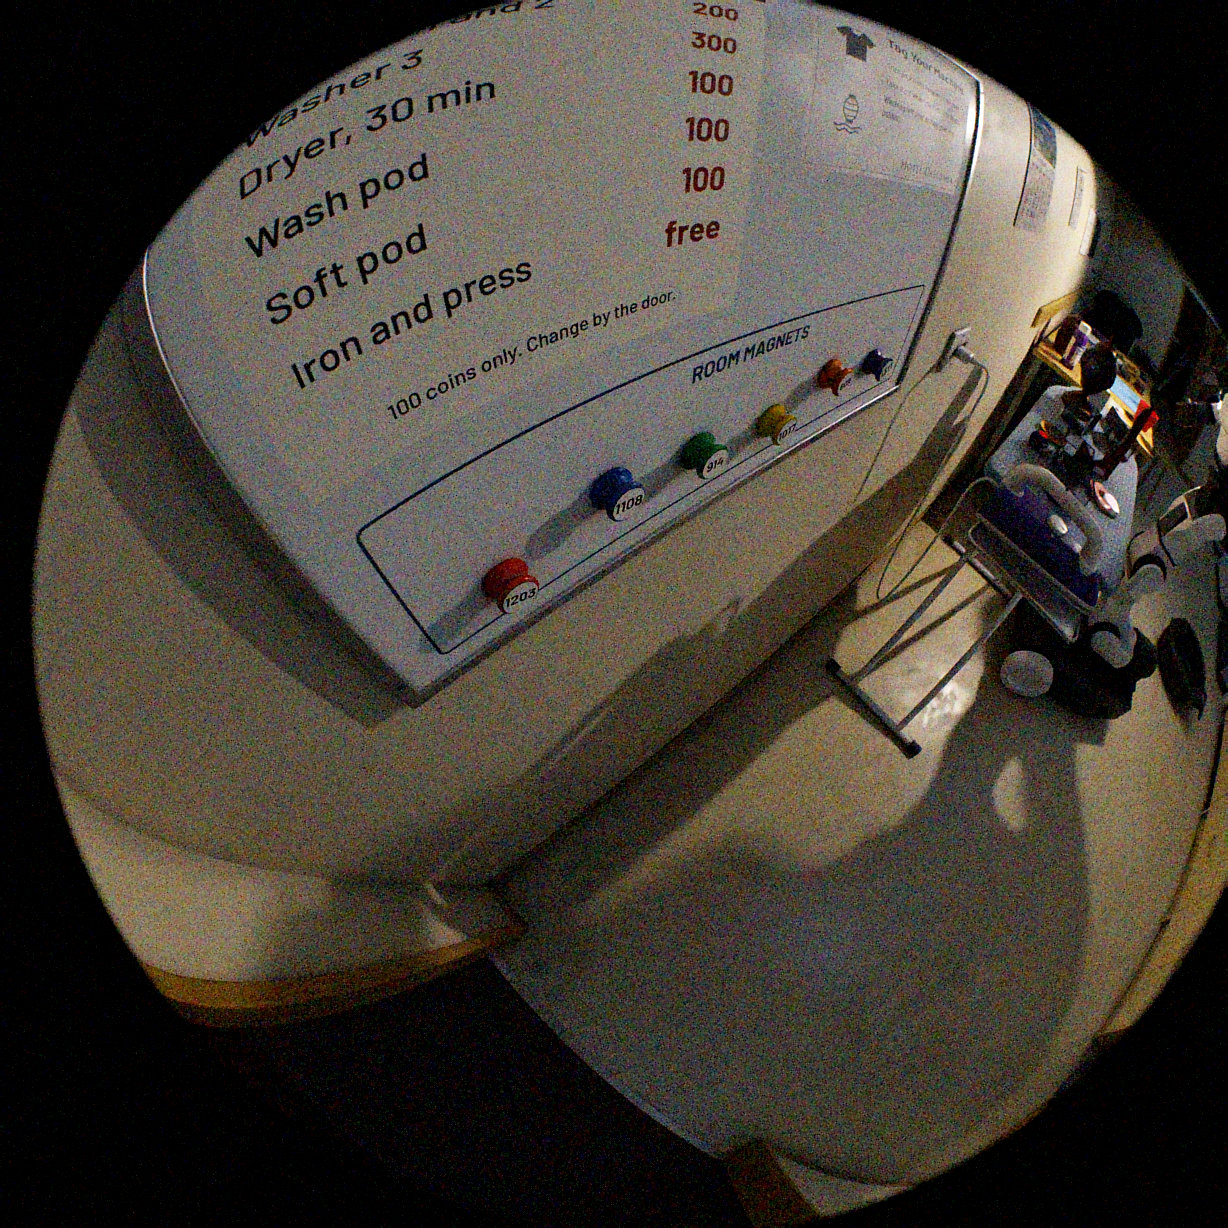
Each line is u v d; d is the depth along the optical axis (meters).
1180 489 2.332
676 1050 0.923
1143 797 1.196
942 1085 0.763
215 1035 0.421
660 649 0.702
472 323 0.181
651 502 0.391
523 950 1.052
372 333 0.152
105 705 0.130
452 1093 0.780
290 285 0.110
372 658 0.279
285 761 0.293
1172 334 1.713
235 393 0.122
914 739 1.368
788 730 1.381
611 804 1.265
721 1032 0.952
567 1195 0.557
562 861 1.182
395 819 0.493
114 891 0.089
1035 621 1.370
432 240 0.138
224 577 0.177
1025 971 0.945
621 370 0.265
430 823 0.573
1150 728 1.345
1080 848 1.140
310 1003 0.252
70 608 0.088
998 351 0.927
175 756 0.197
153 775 0.183
